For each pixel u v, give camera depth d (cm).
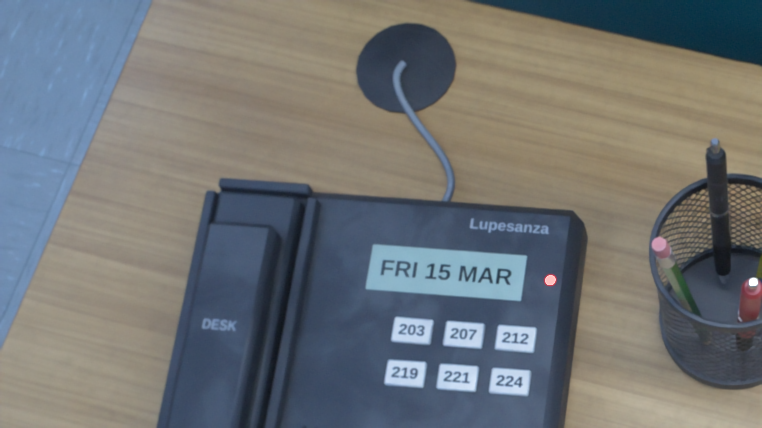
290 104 80.7
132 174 79.8
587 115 79.7
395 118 80.1
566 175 78.6
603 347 75.6
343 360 72.4
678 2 82.0
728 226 69.4
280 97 80.9
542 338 72.3
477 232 74.1
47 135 163.8
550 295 72.9
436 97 80.2
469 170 79.0
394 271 73.7
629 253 77.1
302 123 80.3
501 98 80.2
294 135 80.1
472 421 71.1
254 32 82.2
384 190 78.9
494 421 71.1
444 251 73.9
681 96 79.7
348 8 82.4
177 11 82.8
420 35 81.3
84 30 167.7
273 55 81.7
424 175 79.0
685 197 67.7
